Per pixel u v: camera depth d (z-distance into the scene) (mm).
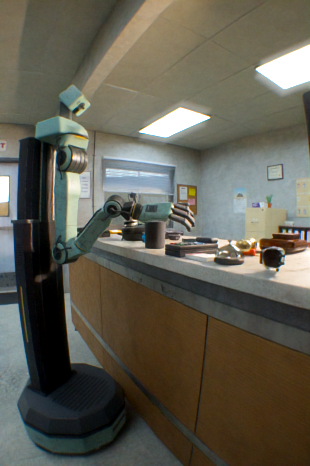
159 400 929
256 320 539
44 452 877
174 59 2044
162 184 4870
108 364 1460
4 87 2328
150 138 4617
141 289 1040
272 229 3423
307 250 862
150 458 896
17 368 1589
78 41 1727
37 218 1046
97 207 4271
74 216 1051
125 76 2377
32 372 1044
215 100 2888
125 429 1097
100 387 1140
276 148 3706
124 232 1313
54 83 2415
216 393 643
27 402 955
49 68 2100
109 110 3285
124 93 2780
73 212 1044
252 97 2687
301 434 390
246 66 2039
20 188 1006
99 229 940
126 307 1179
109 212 889
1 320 2433
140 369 1073
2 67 1935
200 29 1579
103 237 1547
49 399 1001
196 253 753
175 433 822
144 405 1050
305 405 398
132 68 2219
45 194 1085
